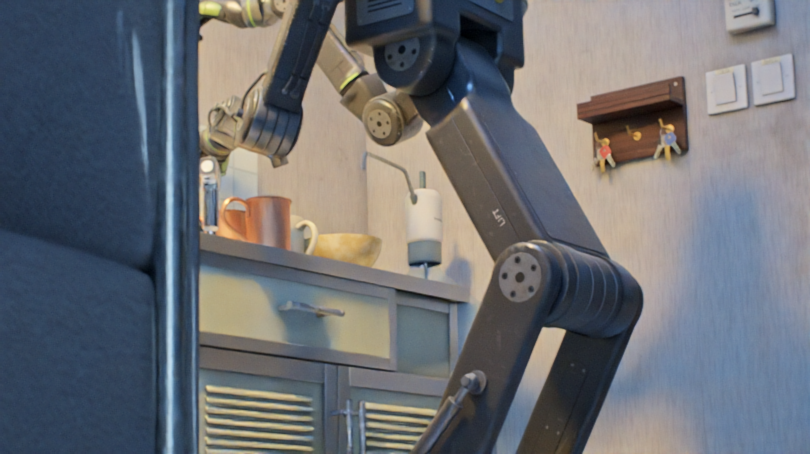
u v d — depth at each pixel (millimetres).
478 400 2422
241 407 2745
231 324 2746
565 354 2648
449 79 2634
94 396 835
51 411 822
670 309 3407
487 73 2668
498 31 2737
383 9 2620
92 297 846
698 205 3400
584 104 3512
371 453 2984
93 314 843
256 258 2804
